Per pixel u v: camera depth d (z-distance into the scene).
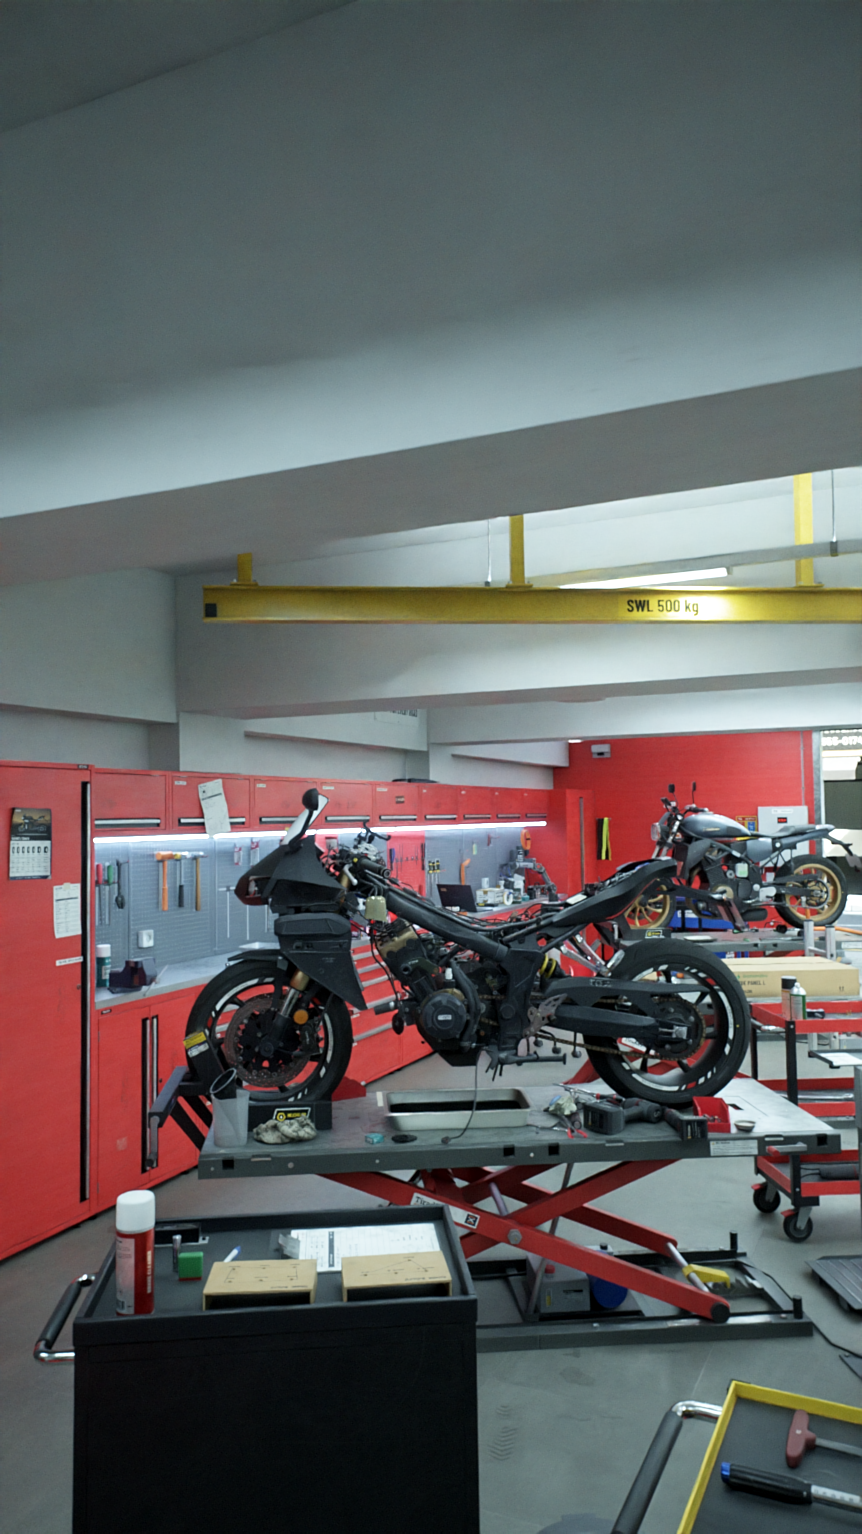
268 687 5.689
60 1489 2.969
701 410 1.596
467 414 1.695
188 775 5.854
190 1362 1.870
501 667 5.132
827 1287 4.130
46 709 5.132
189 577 5.928
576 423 1.639
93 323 2.025
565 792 11.081
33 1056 4.571
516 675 5.099
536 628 5.063
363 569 5.466
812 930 7.948
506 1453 3.090
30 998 4.564
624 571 4.154
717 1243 4.547
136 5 1.811
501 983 3.859
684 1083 3.973
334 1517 1.881
